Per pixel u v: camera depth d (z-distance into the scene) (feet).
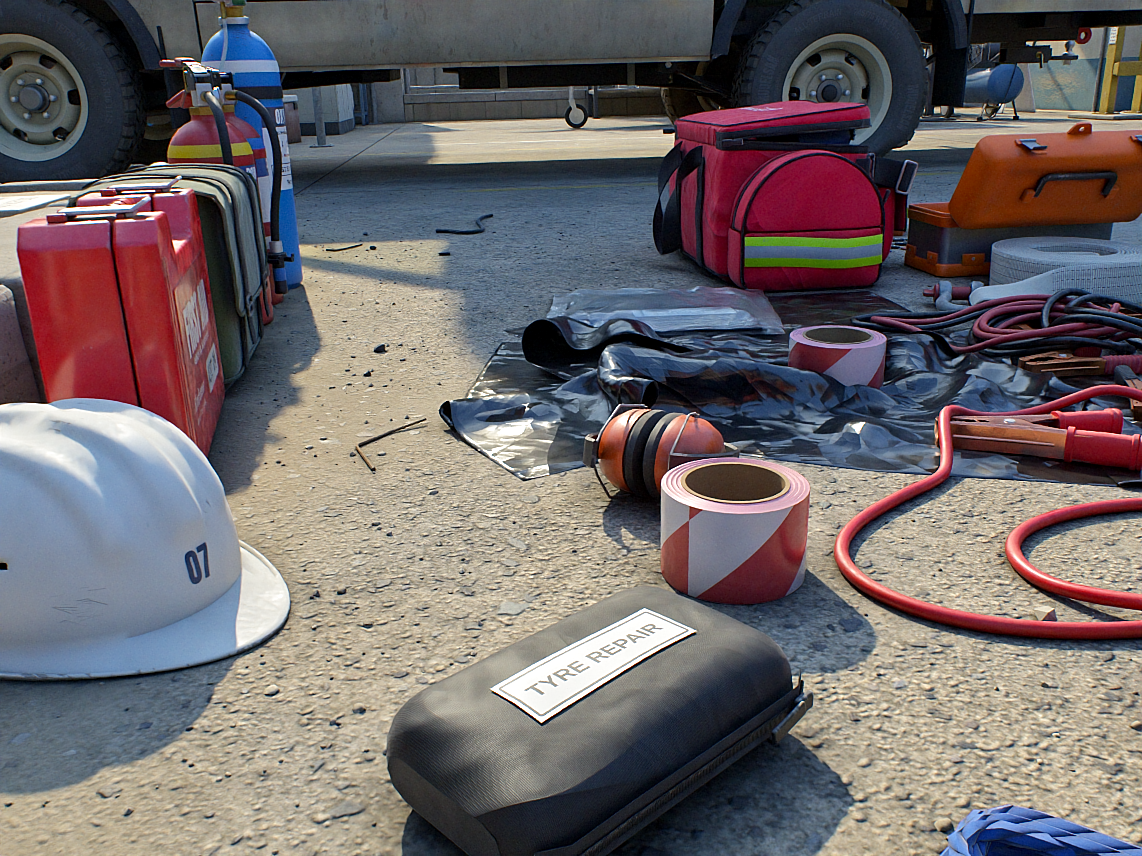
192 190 3.691
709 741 1.700
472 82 14.183
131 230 2.808
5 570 2.158
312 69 12.441
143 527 2.241
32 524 2.161
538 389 4.110
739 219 5.773
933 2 17.264
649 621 1.911
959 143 17.871
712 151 6.082
